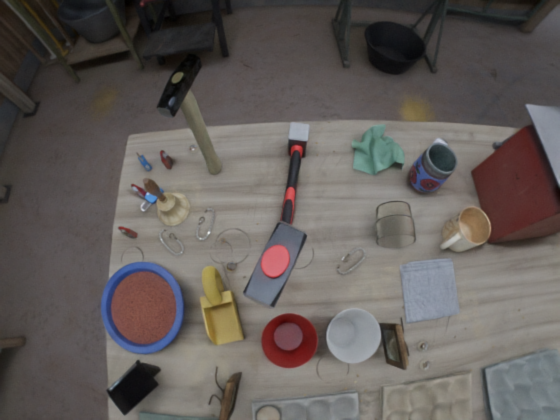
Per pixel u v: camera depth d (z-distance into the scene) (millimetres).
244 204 688
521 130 505
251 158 729
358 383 550
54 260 1493
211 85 1881
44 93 1965
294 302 612
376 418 519
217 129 761
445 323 584
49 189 1654
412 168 650
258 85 1869
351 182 702
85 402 1225
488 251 635
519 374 517
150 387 494
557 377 507
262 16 2138
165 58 1998
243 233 665
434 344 570
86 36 1714
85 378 1270
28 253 1507
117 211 689
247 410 536
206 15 2171
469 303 596
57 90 1963
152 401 539
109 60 2037
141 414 518
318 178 707
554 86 1918
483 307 590
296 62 1938
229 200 692
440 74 1914
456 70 1937
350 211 678
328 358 571
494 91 1875
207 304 562
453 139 743
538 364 518
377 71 1909
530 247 633
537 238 640
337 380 554
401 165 716
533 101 1855
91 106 1870
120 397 485
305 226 668
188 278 633
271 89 1855
